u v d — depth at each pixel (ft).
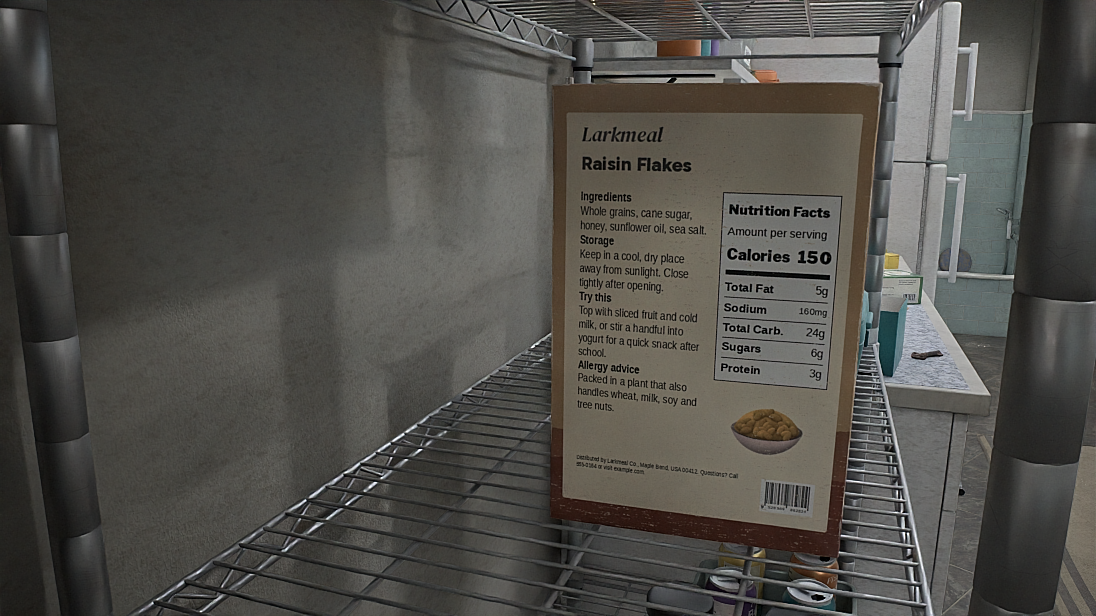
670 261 1.673
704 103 1.592
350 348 2.295
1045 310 0.742
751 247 1.619
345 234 2.228
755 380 1.668
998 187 18.855
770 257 1.612
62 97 1.358
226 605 1.858
